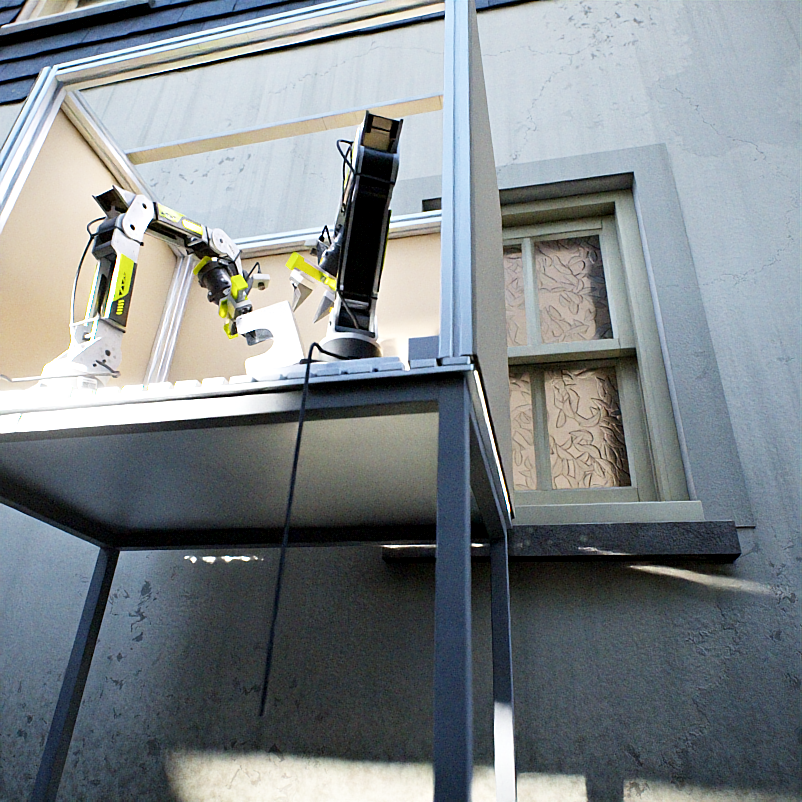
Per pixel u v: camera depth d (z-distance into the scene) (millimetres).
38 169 1310
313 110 2296
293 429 891
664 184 1768
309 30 1213
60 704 1239
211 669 1390
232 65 2562
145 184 1606
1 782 1371
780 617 1202
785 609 1206
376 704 1282
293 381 782
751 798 1082
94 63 1301
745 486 1328
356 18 1194
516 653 1272
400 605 1368
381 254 973
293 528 1304
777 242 1602
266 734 1300
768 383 1429
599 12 2209
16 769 1377
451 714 571
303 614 1405
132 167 1558
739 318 1523
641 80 1997
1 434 877
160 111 2514
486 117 1290
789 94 1834
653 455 1513
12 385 1206
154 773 1311
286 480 1067
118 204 1207
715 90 1906
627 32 2125
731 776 1102
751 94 1866
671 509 1305
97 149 1479
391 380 760
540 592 1318
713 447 1382
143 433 927
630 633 1244
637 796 1117
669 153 1824
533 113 2032
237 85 2483
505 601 1136
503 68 2175
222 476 1064
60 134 1379
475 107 999
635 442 1597
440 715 573
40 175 1314
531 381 1760
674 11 2124
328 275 1224
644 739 1155
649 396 1539
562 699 1215
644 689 1193
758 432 1380
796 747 1102
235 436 921
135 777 1316
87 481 1116
